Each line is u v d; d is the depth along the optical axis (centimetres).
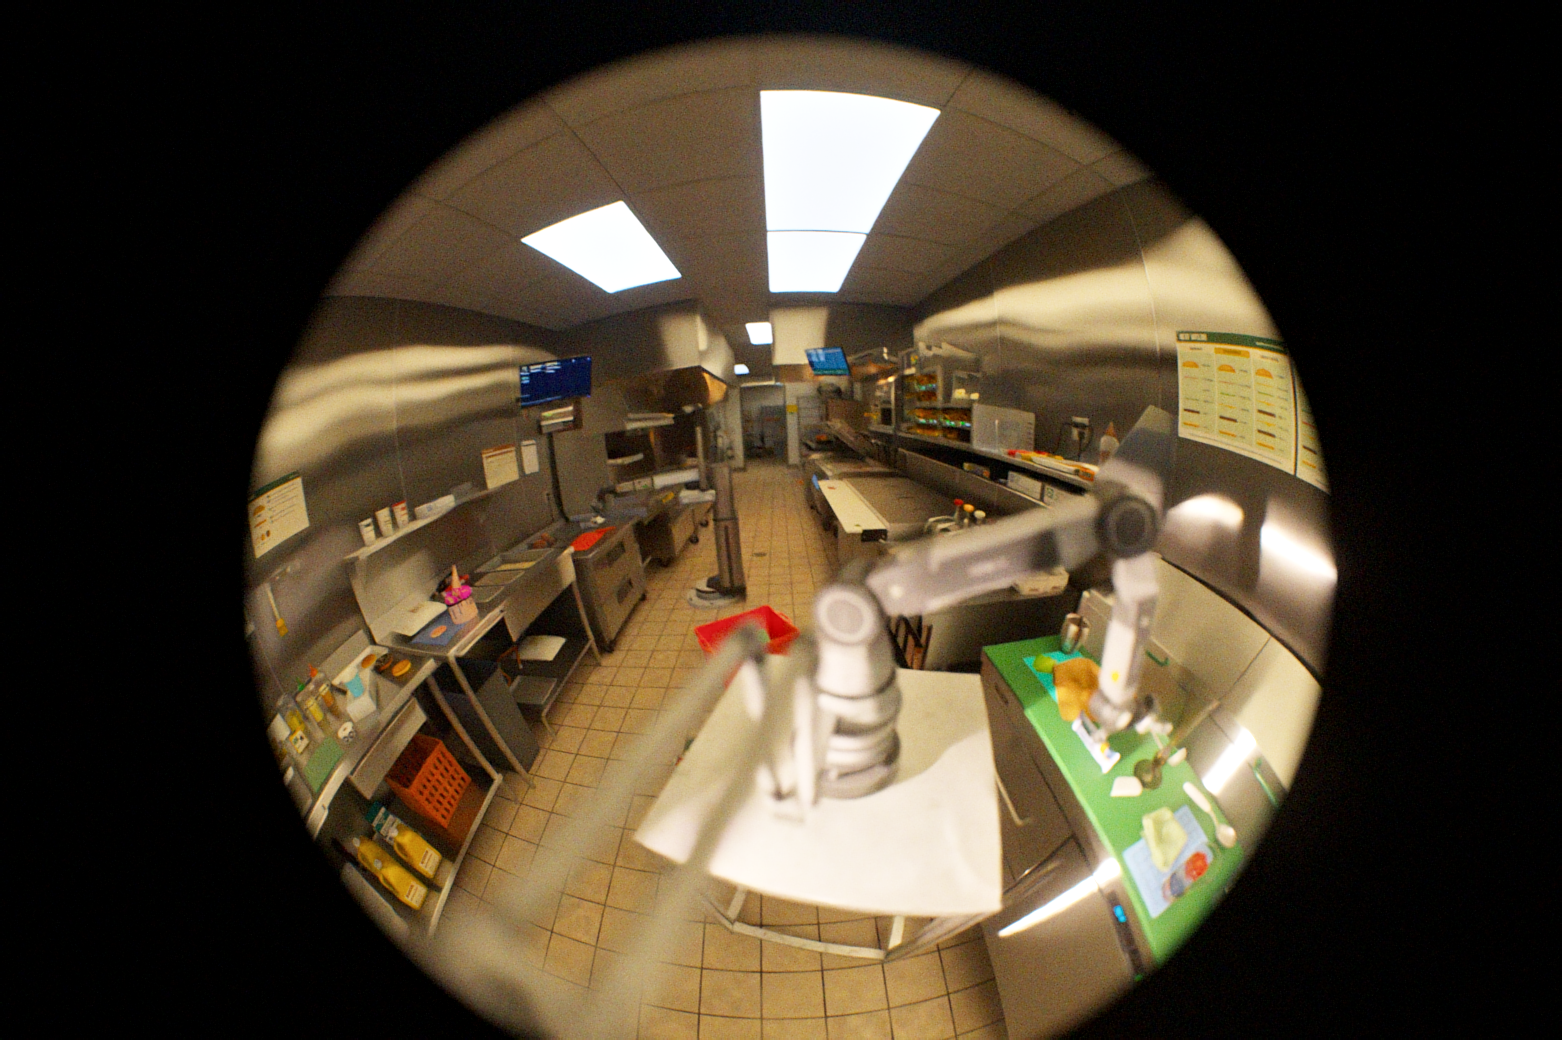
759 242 160.3
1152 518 24.3
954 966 60.9
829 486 312.5
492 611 127.8
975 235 124.5
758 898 98.9
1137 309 65.2
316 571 59.1
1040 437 156.2
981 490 231.7
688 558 422.7
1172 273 39.1
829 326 299.3
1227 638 43.7
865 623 44.7
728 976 66.2
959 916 33.5
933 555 39.0
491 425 192.3
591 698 205.5
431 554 142.3
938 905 33.4
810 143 65.6
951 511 219.8
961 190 84.4
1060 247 87.9
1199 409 54.7
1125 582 28.9
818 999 57.3
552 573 185.1
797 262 193.7
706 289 237.3
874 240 154.5
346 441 70.2
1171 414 68.0
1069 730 62.3
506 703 139.0
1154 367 69.5
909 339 303.6
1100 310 85.0
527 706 161.3
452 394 145.1
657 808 52.5
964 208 99.5
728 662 21.4
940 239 139.7
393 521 112.5
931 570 39.5
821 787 54.2
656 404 361.3
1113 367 91.3
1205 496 61.0
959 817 47.5
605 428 275.3
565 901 83.4
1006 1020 27.4
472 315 139.2
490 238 75.3
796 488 763.2
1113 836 34.8
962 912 32.0
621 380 381.0
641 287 206.8
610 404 269.7
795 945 72.2
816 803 34.0
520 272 121.6
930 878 38.1
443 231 49.0
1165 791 36.8
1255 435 33.3
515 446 225.8
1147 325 64.2
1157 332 60.9
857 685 48.5
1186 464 67.4
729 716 75.1
